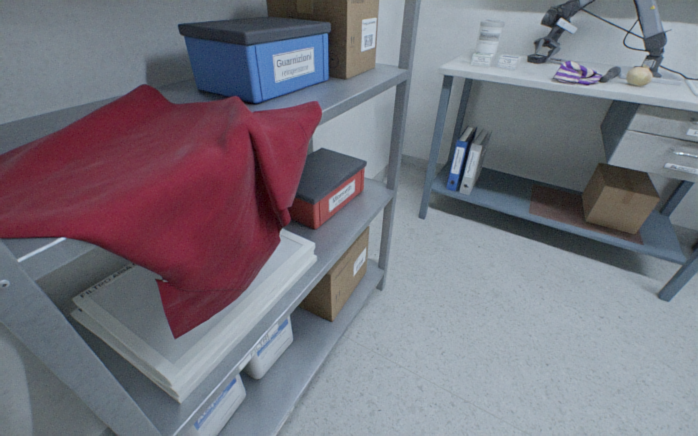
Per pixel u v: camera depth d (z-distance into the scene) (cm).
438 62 203.4
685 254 179.2
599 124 178.2
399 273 161.7
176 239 40.5
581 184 198.0
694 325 141.2
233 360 64.8
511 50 181.0
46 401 77.3
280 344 106.6
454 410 110.4
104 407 40.5
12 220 31.5
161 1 71.6
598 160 187.1
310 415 108.0
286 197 51.9
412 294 151.0
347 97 69.8
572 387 117.8
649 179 164.6
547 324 139.4
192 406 57.7
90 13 61.6
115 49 67.0
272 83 65.5
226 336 65.1
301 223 100.8
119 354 65.2
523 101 190.9
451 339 132.4
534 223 198.6
